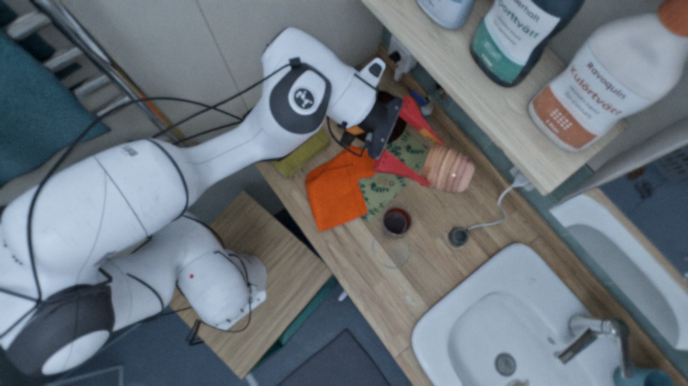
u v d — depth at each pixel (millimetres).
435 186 677
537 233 971
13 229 342
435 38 630
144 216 398
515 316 986
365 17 947
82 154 720
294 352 1692
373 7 652
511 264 926
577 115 503
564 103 510
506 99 597
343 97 574
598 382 847
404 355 871
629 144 616
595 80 448
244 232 1104
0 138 472
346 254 941
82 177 371
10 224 343
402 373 1677
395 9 647
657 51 379
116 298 524
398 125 1018
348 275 925
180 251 667
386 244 951
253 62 819
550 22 459
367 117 608
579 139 529
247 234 1102
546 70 616
